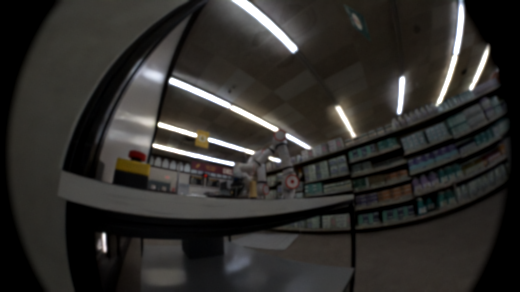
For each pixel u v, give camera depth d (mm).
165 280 574
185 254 1130
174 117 4382
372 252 1121
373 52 2069
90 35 220
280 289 607
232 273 840
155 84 579
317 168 3235
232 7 1550
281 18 1773
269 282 704
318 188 3050
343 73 2853
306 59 2558
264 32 2057
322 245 1907
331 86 3334
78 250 53
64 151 65
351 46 2099
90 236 81
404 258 678
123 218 114
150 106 682
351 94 3529
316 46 2272
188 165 8873
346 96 3639
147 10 481
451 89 1763
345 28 1749
